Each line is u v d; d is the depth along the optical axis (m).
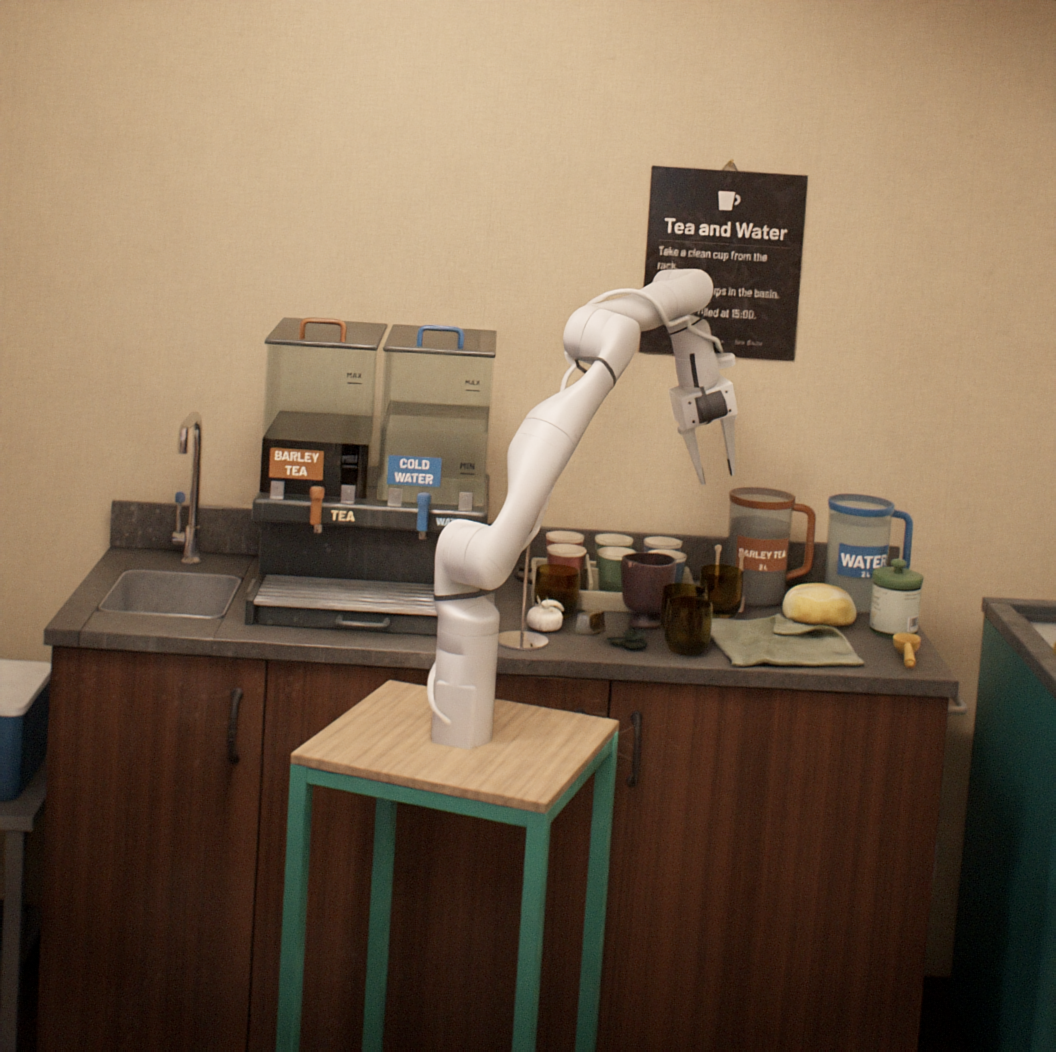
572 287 3.605
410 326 3.415
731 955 3.147
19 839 3.272
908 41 3.583
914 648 3.233
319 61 3.567
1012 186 3.605
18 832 3.271
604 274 3.604
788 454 3.634
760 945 3.147
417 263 3.597
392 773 2.681
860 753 3.127
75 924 3.125
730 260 3.599
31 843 3.662
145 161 3.575
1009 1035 3.214
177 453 3.614
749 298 3.605
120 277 3.589
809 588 3.392
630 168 3.591
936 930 3.705
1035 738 3.194
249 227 3.587
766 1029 3.157
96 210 3.580
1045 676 3.164
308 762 2.722
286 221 3.587
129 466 3.614
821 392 3.626
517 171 3.588
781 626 3.306
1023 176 3.604
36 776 3.430
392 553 3.324
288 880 2.741
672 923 3.141
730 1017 3.155
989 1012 3.345
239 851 3.121
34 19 3.553
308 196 3.584
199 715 3.104
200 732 3.106
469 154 3.584
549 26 3.570
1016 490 3.646
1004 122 3.597
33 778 3.420
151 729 3.104
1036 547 3.654
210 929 3.129
